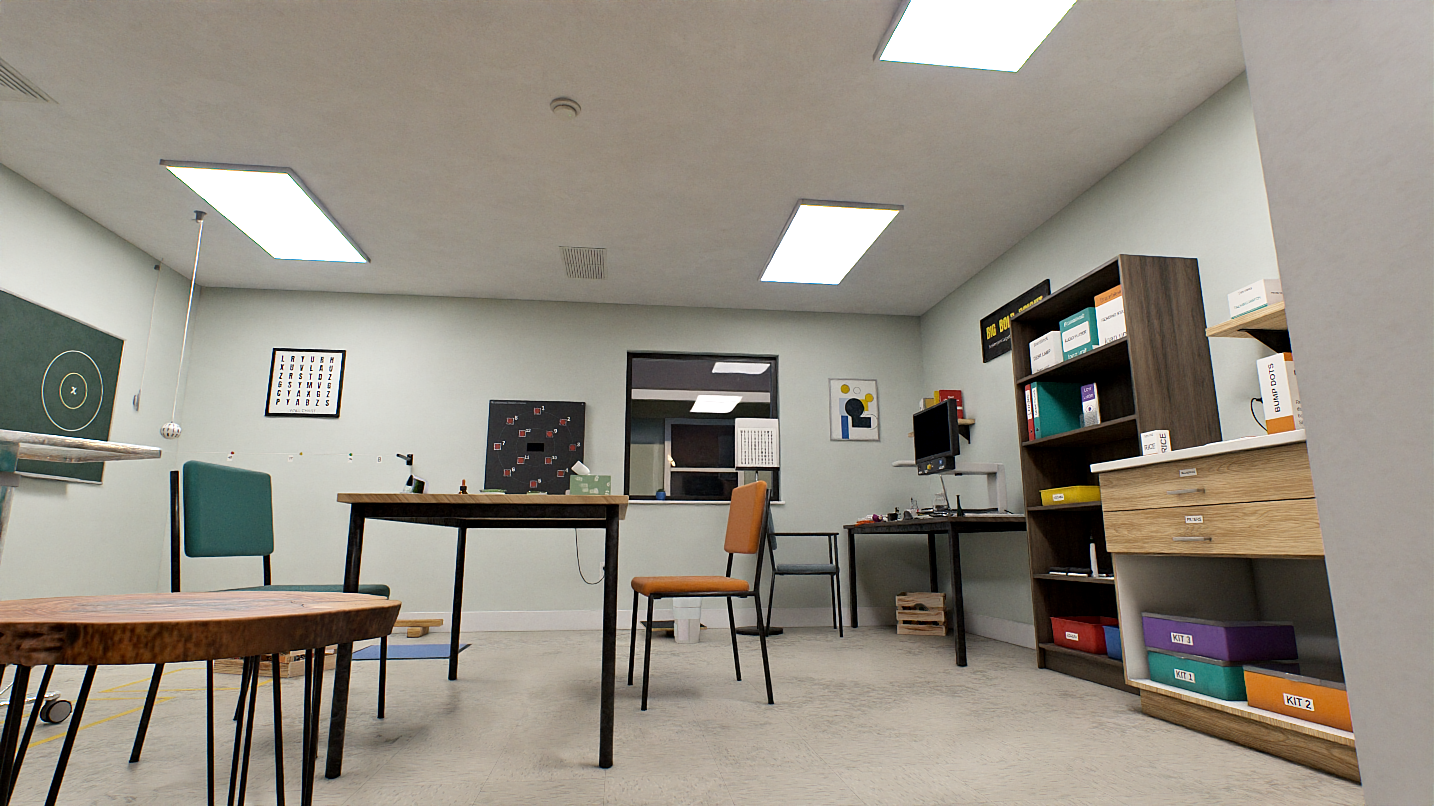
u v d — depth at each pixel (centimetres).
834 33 268.2
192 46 275.0
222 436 512.4
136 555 467.2
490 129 330.2
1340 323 48.5
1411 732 43.6
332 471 517.4
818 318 588.4
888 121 324.1
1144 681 259.8
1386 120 45.9
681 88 300.6
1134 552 261.9
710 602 533.7
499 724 246.8
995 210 410.7
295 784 185.3
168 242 453.6
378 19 261.0
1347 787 182.5
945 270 500.7
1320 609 251.2
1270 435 202.5
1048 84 298.1
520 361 550.2
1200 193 310.0
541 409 539.7
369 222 425.5
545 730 238.8
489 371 545.7
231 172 362.9
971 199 397.5
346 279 517.1
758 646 434.5
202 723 248.4
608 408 551.9
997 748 217.5
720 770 196.5
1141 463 252.4
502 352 549.7
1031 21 258.4
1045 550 368.7
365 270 500.1
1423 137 43.7
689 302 566.7
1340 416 48.4
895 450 575.1
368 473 520.3
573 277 512.1
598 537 532.4
